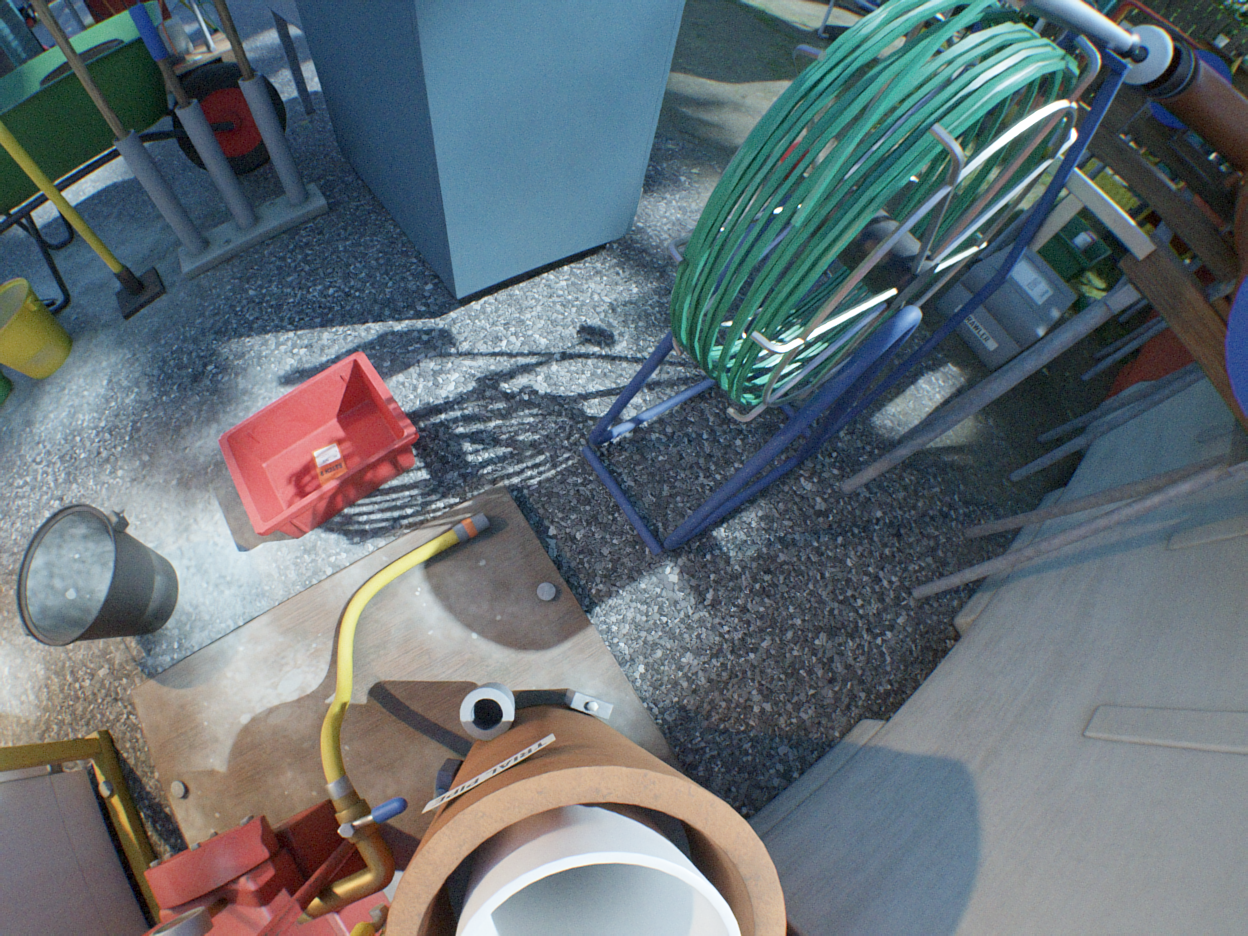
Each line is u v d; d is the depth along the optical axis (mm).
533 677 728
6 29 1049
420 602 769
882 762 556
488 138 638
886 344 372
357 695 717
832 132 212
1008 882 303
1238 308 155
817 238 250
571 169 773
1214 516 400
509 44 503
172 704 700
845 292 267
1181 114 353
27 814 483
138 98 774
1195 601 348
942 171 381
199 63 1603
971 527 805
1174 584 400
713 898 221
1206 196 495
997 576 753
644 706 712
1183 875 166
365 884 430
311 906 418
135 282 1028
